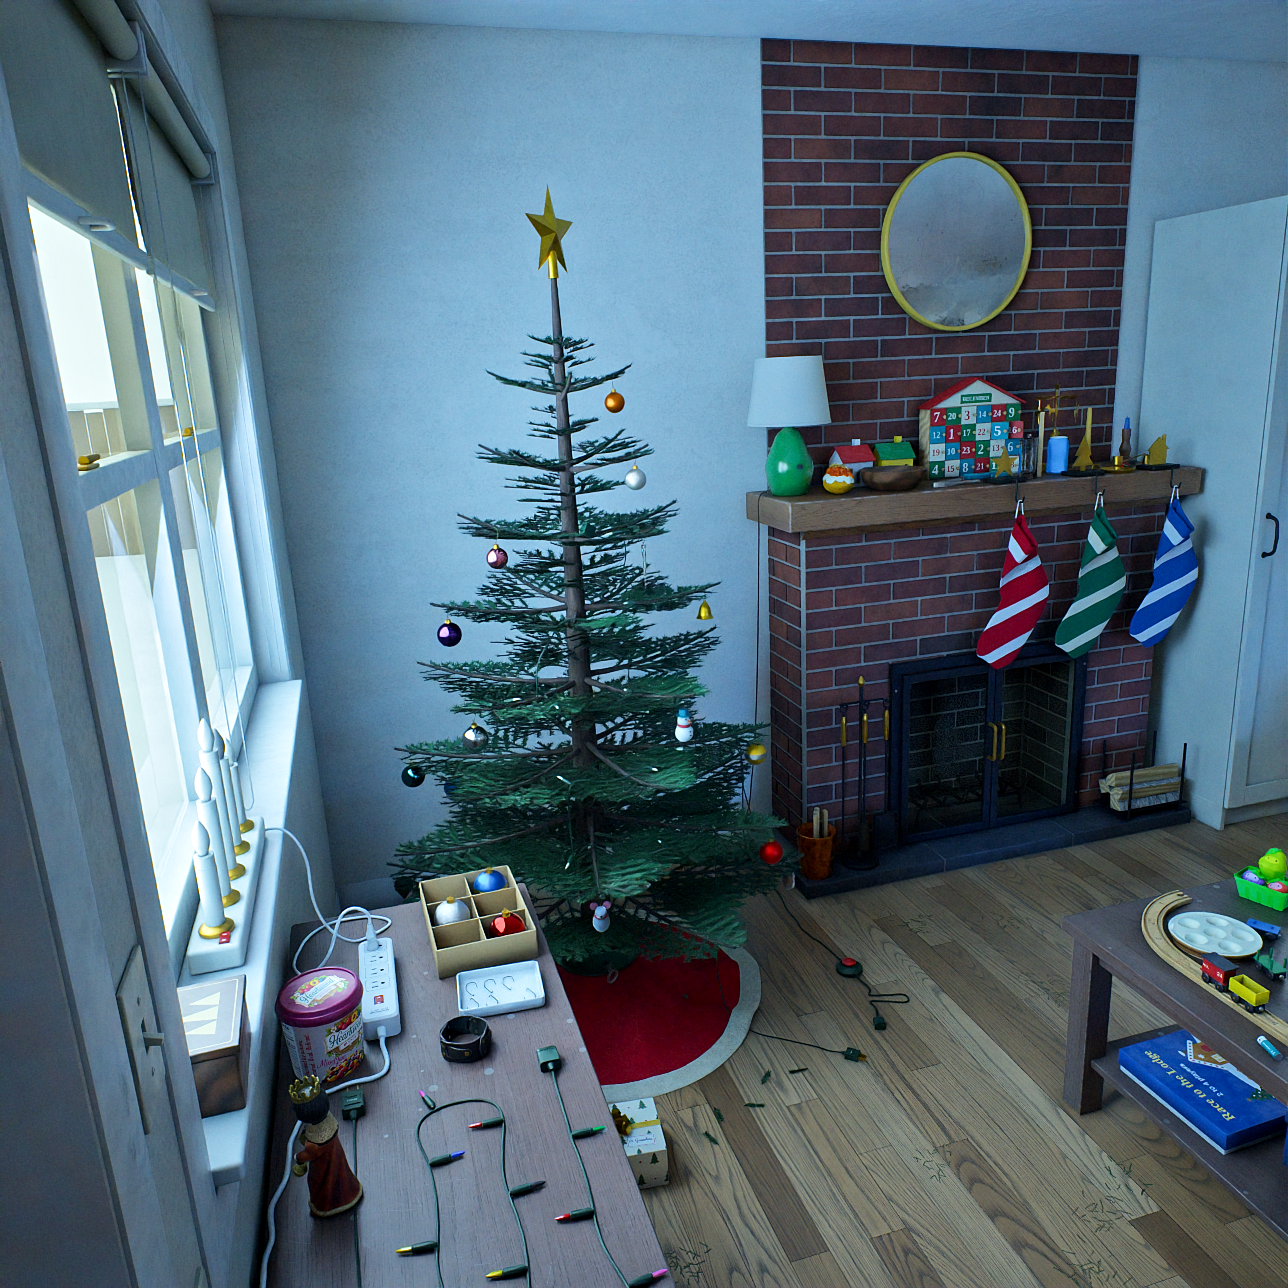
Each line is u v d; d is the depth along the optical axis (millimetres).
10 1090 598
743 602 3404
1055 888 3214
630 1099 2369
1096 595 3336
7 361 632
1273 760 3518
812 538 3093
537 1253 1064
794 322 3215
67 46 1121
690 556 3311
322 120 2716
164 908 1262
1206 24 3060
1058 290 3456
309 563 2974
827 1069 2441
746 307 3169
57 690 652
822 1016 2640
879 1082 2388
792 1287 1868
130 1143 665
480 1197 1141
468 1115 1269
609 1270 1040
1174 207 3521
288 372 2837
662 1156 2098
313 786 2816
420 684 3154
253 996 1176
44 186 923
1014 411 3423
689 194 3038
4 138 656
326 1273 1052
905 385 3372
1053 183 3358
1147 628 3437
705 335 3153
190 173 2123
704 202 3056
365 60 2712
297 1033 1315
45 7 1048
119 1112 650
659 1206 2064
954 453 3395
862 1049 2506
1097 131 3356
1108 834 3511
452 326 2933
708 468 3258
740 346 3193
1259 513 3236
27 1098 601
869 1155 2170
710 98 2990
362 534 2998
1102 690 3556
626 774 2361
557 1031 1424
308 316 2818
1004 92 3232
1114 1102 2288
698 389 3187
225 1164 923
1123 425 3672
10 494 586
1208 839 3484
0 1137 602
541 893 3339
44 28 1028
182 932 1267
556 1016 1457
